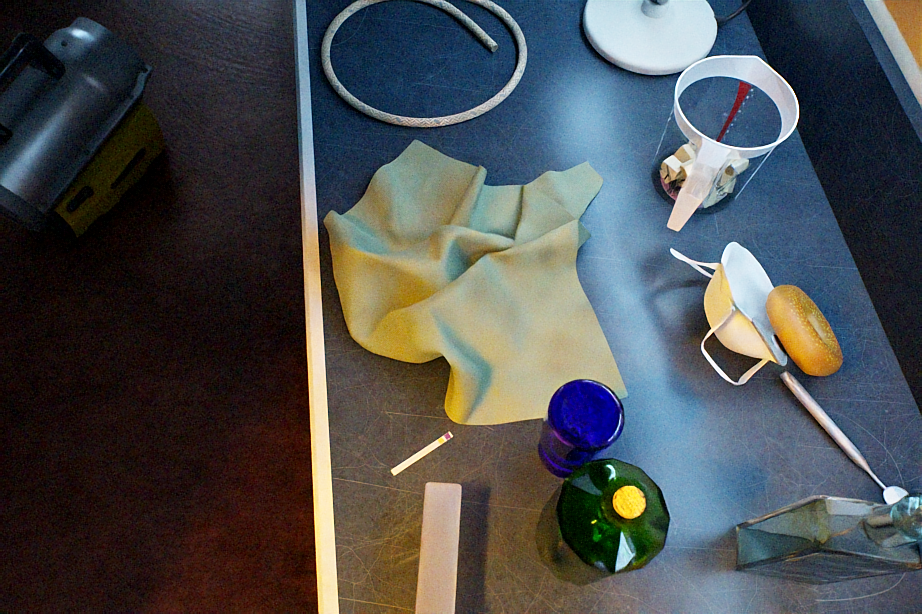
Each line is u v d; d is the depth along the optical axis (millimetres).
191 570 1436
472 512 665
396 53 921
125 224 1798
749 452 697
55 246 1765
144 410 1583
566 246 754
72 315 1682
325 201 817
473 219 795
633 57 901
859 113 761
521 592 635
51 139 1545
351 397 712
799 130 874
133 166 1765
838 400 723
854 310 769
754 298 752
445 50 926
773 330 733
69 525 1469
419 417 705
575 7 966
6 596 1406
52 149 1551
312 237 795
